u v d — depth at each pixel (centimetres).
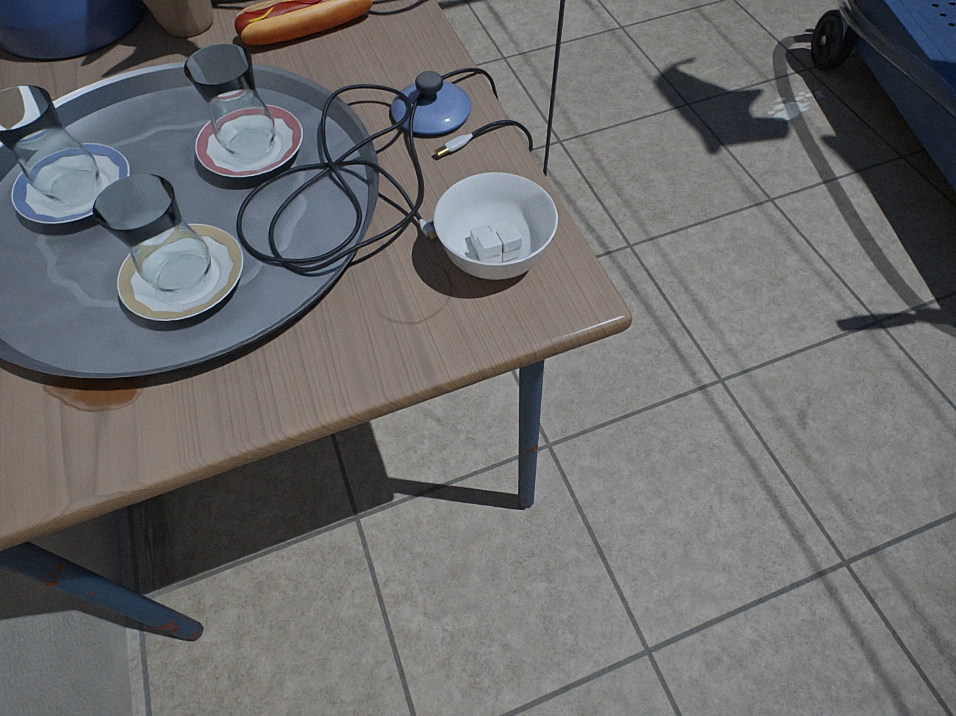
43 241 52.5
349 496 98.7
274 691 85.0
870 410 104.9
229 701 84.5
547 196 48.6
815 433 102.9
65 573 58.7
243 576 92.7
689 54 155.2
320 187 55.3
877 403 105.6
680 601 90.0
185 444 43.3
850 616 88.7
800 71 150.9
